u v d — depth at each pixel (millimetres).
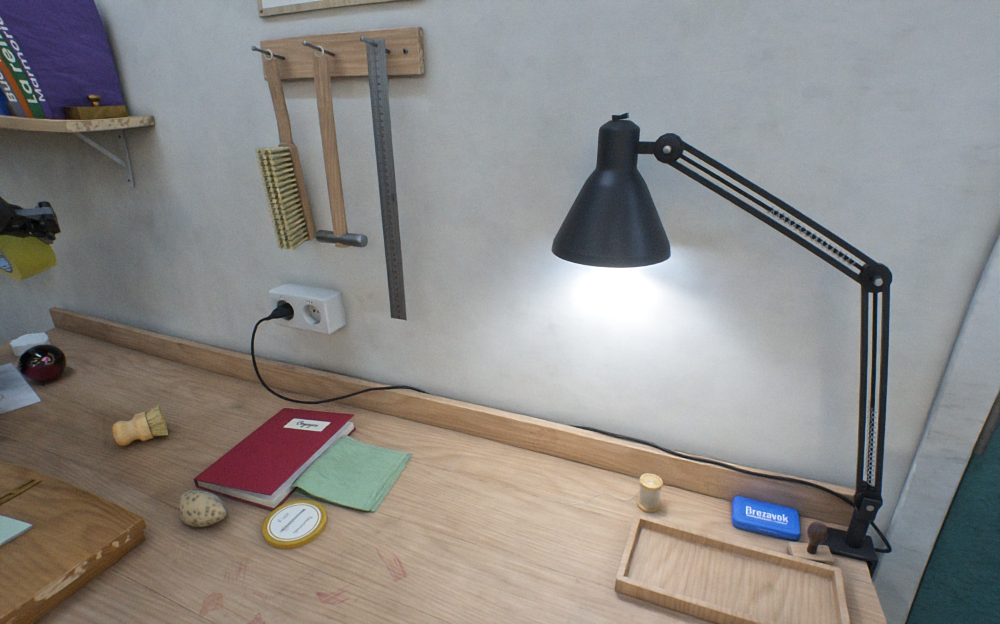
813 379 714
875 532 752
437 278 893
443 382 969
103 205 1180
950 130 562
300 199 902
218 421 988
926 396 663
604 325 804
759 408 757
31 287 1439
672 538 715
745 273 701
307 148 902
